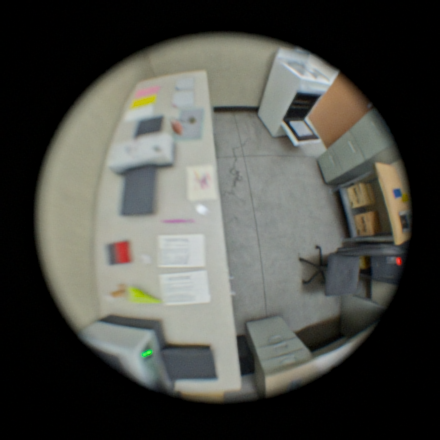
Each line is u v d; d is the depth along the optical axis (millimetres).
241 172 1559
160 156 475
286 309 1238
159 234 500
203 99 677
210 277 473
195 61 978
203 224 514
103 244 481
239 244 1381
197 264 479
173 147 558
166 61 911
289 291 1283
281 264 1346
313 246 1394
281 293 1278
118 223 503
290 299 1263
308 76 793
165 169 561
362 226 1151
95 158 505
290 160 1628
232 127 1718
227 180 1531
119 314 419
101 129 513
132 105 669
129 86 671
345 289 855
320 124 1663
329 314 1212
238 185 1521
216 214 524
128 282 454
